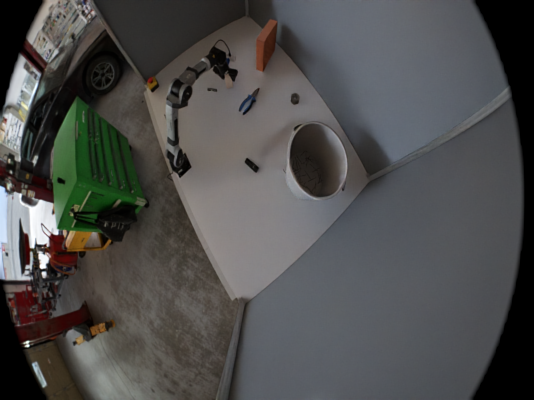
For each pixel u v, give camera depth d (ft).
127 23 1.704
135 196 4.461
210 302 5.094
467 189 0.467
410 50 1.010
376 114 2.072
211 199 2.840
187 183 2.871
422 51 0.860
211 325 4.986
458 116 0.740
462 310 0.202
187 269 5.219
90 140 2.766
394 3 0.814
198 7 2.550
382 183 2.192
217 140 2.973
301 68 3.148
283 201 2.848
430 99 1.068
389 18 1.009
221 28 3.387
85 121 2.720
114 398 3.882
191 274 5.201
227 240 2.759
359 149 2.852
